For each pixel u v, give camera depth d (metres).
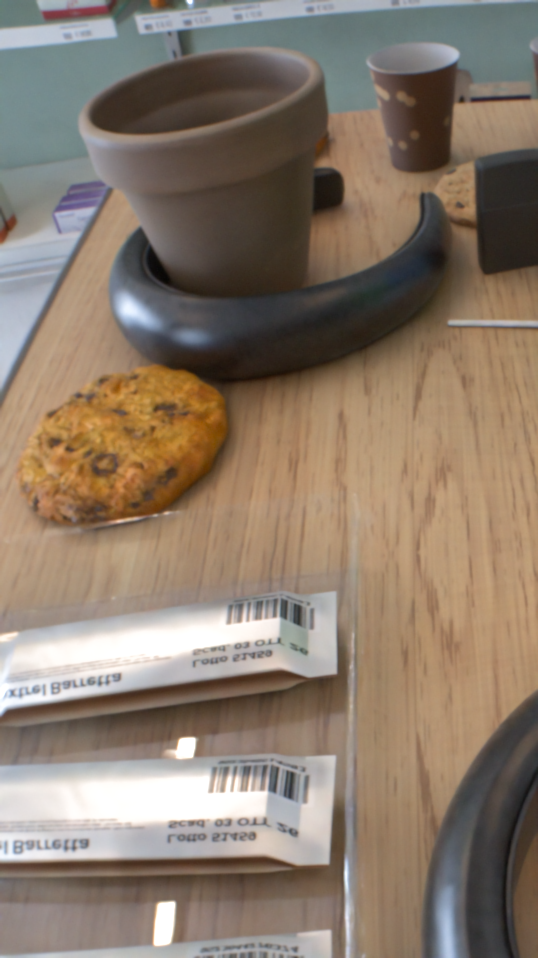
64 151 1.787
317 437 0.348
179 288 0.388
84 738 0.266
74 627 0.267
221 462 0.341
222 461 0.341
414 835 0.249
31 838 0.224
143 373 0.354
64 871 0.227
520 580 0.303
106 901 0.235
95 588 0.302
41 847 0.223
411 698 0.275
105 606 0.297
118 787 0.233
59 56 1.635
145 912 0.233
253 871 0.231
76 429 0.328
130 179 0.321
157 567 0.308
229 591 0.301
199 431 0.332
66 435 0.329
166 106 0.374
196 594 0.300
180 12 1.387
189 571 0.307
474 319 0.397
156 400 0.339
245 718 0.271
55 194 1.693
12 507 0.329
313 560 0.309
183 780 0.235
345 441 0.346
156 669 0.257
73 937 0.228
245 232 0.356
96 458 0.320
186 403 0.339
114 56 1.653
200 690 0.261
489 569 0.306
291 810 0.236
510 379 0.370
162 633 0.264
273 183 0.345
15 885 0.237
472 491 0.329
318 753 0.264
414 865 0.243
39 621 0.294
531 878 0.242
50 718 0.258
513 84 1.493
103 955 0.207
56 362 0.388
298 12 1.418
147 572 0.307
